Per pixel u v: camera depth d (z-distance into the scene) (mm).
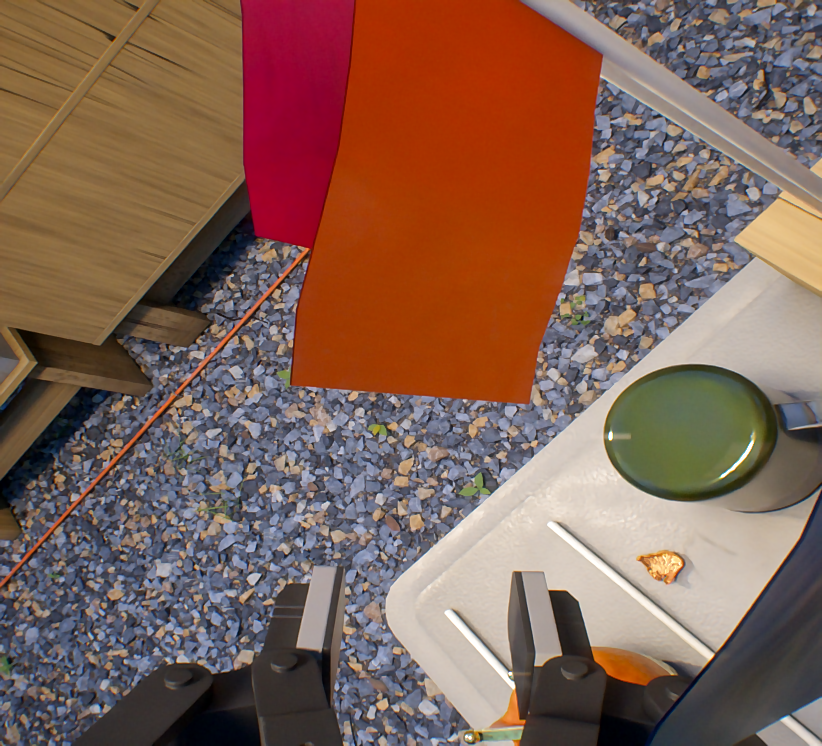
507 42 163
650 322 1446
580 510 605
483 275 173
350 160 140
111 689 1914
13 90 1418
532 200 175
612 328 1475
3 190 1529
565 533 601
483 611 626
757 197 1400
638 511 583
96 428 2154
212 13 1481
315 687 184
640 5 1602
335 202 141
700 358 586
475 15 156
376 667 1573
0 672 2137
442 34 151
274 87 165
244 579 1787
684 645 547
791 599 98
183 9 1453
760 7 1479
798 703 143
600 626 578
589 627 582
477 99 159
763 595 91
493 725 508
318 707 178
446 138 154
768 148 248
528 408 1531
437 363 175
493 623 620
